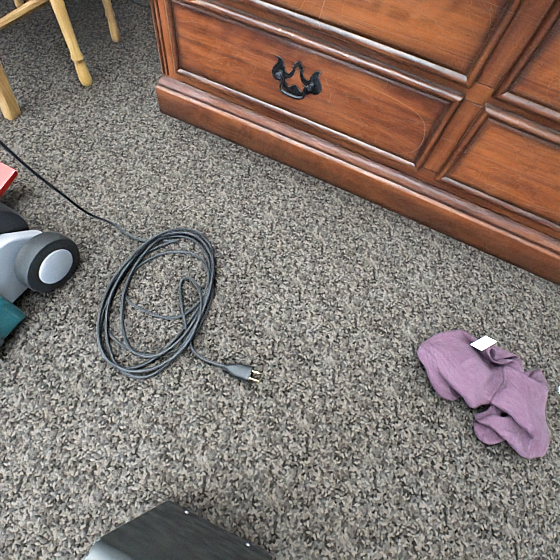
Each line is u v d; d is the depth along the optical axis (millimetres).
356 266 695
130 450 503
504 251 721
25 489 466
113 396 535
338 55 563
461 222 713
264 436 531
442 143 616
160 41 708
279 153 788
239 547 407
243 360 583
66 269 595
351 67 573
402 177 706
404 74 545
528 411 542
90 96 854
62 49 935
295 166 798
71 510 461
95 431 509
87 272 629
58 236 557
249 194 755
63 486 473
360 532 483
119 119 825
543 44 438
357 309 650
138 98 868
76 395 530
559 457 558
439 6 457
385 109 604
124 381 547
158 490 483
